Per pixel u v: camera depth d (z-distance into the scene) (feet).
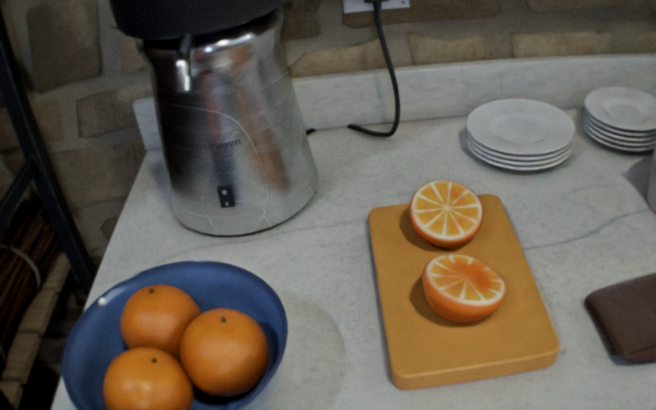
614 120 2.457
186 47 1.777
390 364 1.690
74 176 3.150
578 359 1.675
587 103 2.577
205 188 2.215
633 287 1.790
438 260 1.801
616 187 2.311
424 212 2.013
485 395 1.629
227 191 2.188
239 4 1.823
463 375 1.649
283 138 2.228
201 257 2.257
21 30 2.671
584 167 2.446
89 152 3.079
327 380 1.743
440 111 2.865
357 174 2.584
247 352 1.548
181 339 1.626
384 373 1.741
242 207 2.248
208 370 1.523
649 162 2.423
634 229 2.096
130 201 2.616
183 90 1.749
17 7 2.597
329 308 1.980
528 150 2.376
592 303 1.771
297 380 1.754
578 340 1.733
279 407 1.680
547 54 2.773
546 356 1.631
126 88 2.888
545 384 1.625
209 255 2.262
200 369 1.530
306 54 2.810
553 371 1.657
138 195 2.648
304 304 2.007
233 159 2.151
